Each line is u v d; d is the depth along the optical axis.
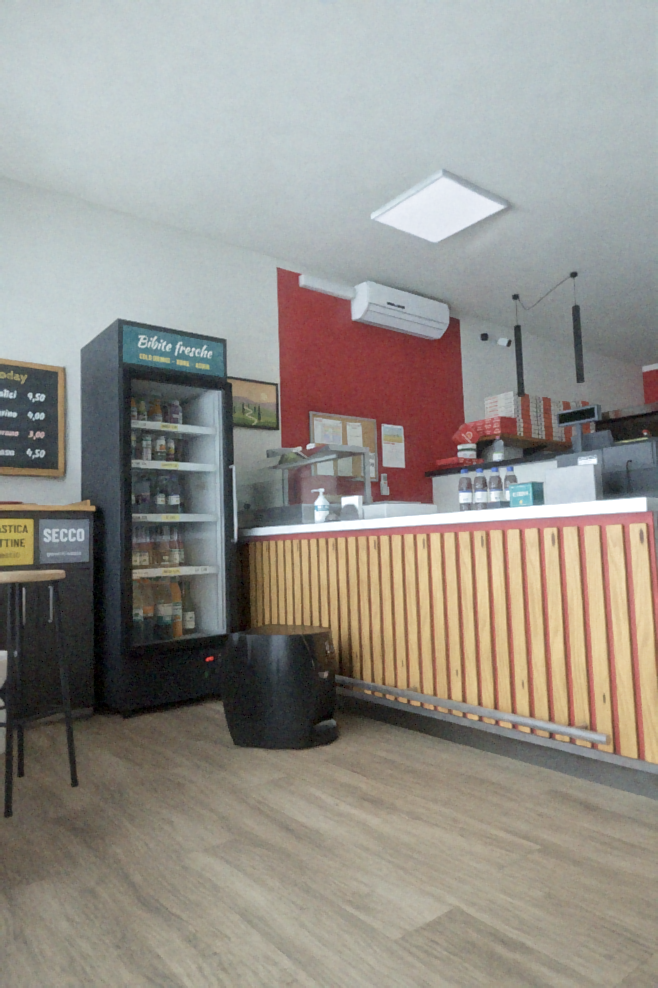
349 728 2.840
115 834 1.846
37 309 3.610
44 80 2.847
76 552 3.179
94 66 2.775
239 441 4.346
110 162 3.460
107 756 2.556
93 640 3.191
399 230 4.229
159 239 4.104
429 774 2.244
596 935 1.306
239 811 1.980
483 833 1.778
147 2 2.460
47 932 1.377
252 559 3.730
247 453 4.377
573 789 2.069
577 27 2.646
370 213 4.079
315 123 3.194
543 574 2.241
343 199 3.904
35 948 1.322
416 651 2.687
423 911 1.410
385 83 2.933
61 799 2.123
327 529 3.115
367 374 5.120
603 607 2.049
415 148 3.422
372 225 4.233
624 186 3.859
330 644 2.684
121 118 3.112
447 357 5.734
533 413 5.876
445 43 2.709
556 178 3.750
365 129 3.253
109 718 3.144
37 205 3.656
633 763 1.960
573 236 4.477
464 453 5.420
